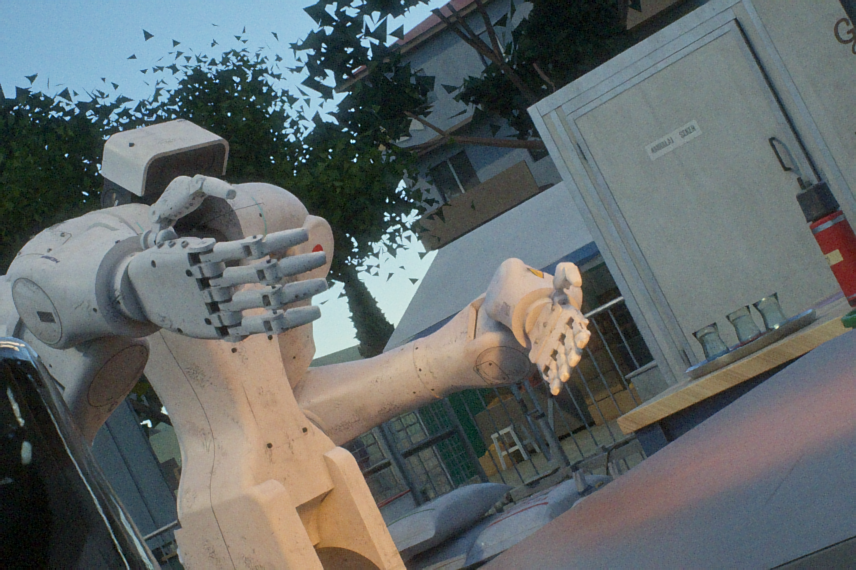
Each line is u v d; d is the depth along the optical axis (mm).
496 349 2236
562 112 8207
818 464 1239
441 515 7723
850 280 3921
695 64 7837
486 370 2263
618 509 1604
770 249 7824
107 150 2002
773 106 7700
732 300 7950
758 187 7800
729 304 7960
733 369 3989
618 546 1334
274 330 1379
